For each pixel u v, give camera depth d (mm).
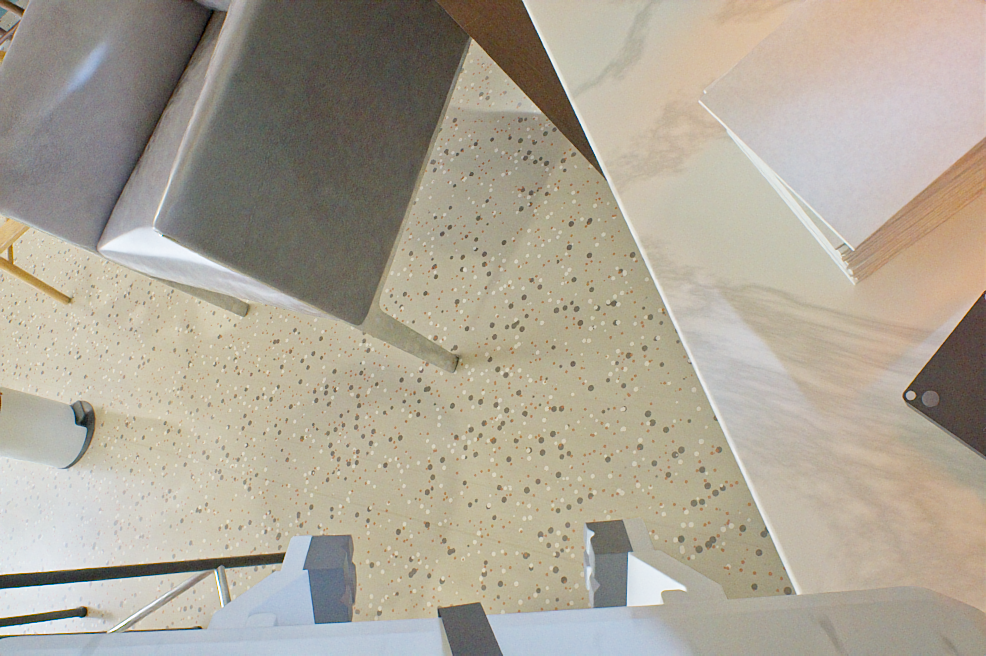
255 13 1215
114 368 2327
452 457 1692
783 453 424
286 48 1262
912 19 405
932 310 408
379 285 1531
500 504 1607
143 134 1696
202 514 1993
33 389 2498
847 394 417
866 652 155
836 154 405
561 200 1743
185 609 1931
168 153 1608
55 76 1570
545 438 1601
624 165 521
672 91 520
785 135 421
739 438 437
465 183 1886
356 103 1388
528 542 1555
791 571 406
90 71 1591
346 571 206
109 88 1613
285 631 166
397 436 1775
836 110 411
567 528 1525
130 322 2352
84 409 2330
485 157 1880
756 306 453
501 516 1598
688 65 519
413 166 1525
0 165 1557
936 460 388
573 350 1627
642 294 1588
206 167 1194
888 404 406
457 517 1645
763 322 449
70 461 2281
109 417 2276
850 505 401
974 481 377
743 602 171
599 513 1503
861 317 424
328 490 1824
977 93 379
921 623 161
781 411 430
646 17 546
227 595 1526
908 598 168
